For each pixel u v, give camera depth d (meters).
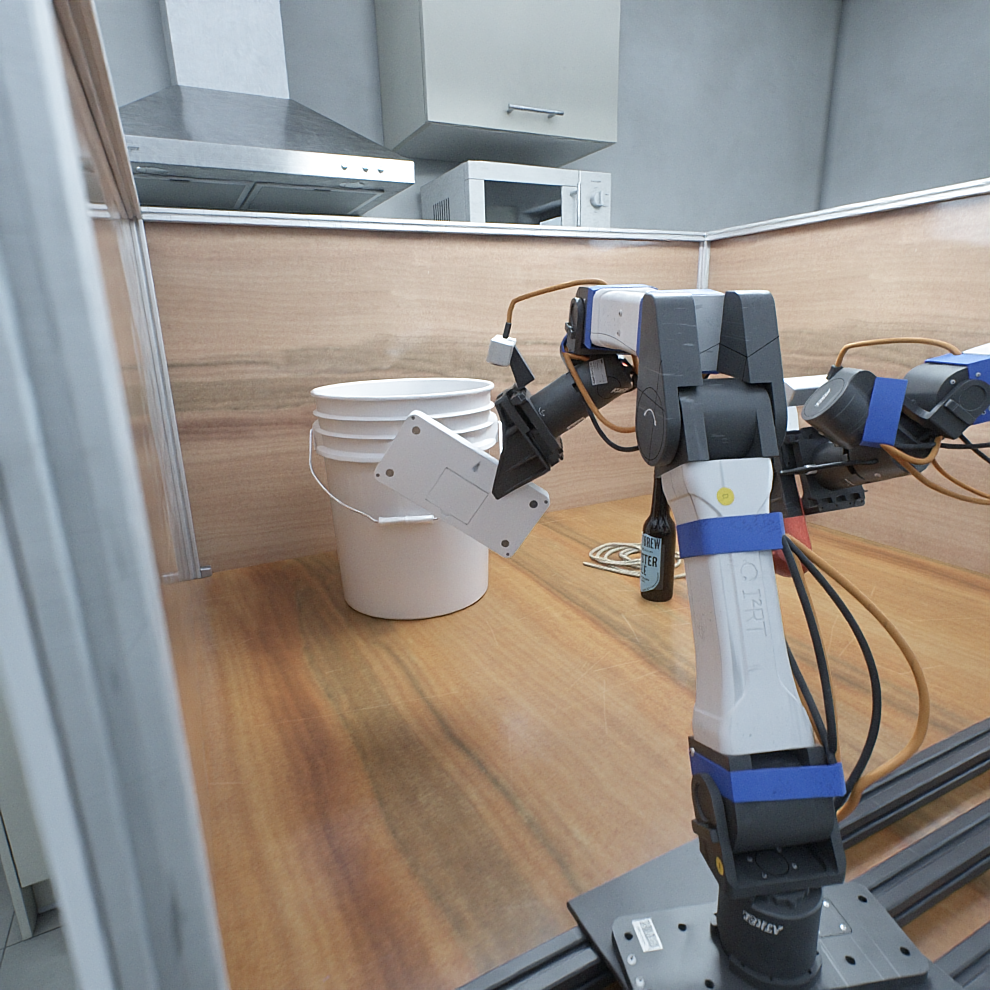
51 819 0.127
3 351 0.107
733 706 0.414
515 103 1.709
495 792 0.651
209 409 1.192
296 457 1.283
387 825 0.613
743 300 0.452
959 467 1.162
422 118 1.642
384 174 1.478
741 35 2.411
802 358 1.416
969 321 1.115
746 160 2.554
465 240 1.338
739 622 0.423
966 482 1.155
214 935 0.154
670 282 1.599
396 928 0.509
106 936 0.138
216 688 0.855
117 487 0.119
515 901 0.529
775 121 2.576
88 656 0.124
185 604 0.823
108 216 0.532
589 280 0.658
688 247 1.599
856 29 2.555
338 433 0.968
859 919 0.456
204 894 0.146
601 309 0.616
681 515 0.465
